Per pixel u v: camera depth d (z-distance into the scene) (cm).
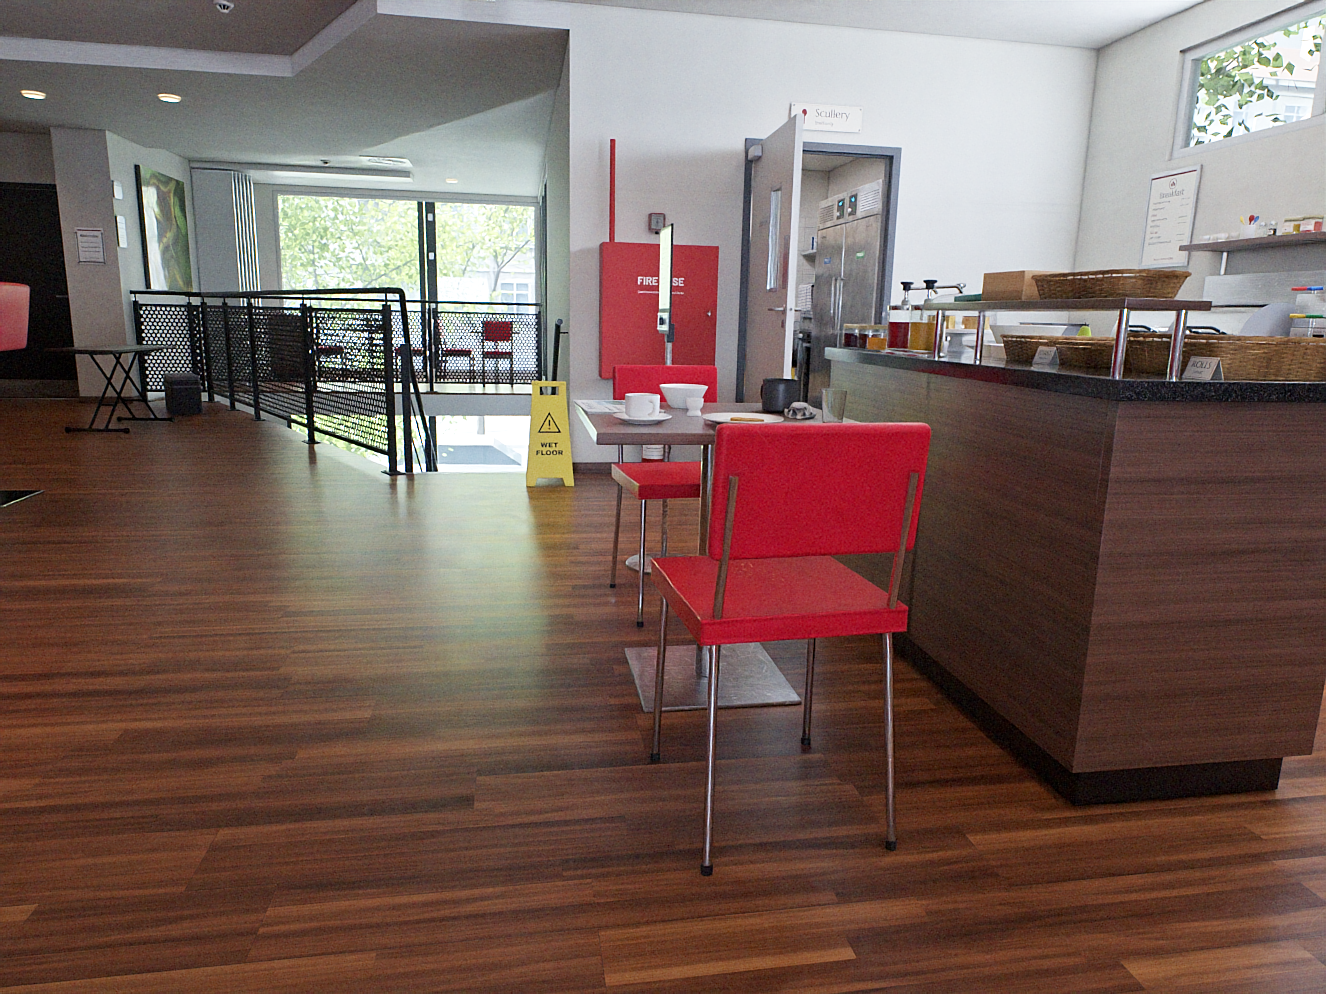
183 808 174.4
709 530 147.6
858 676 247.8
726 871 158.8
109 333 865.1
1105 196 555.3
